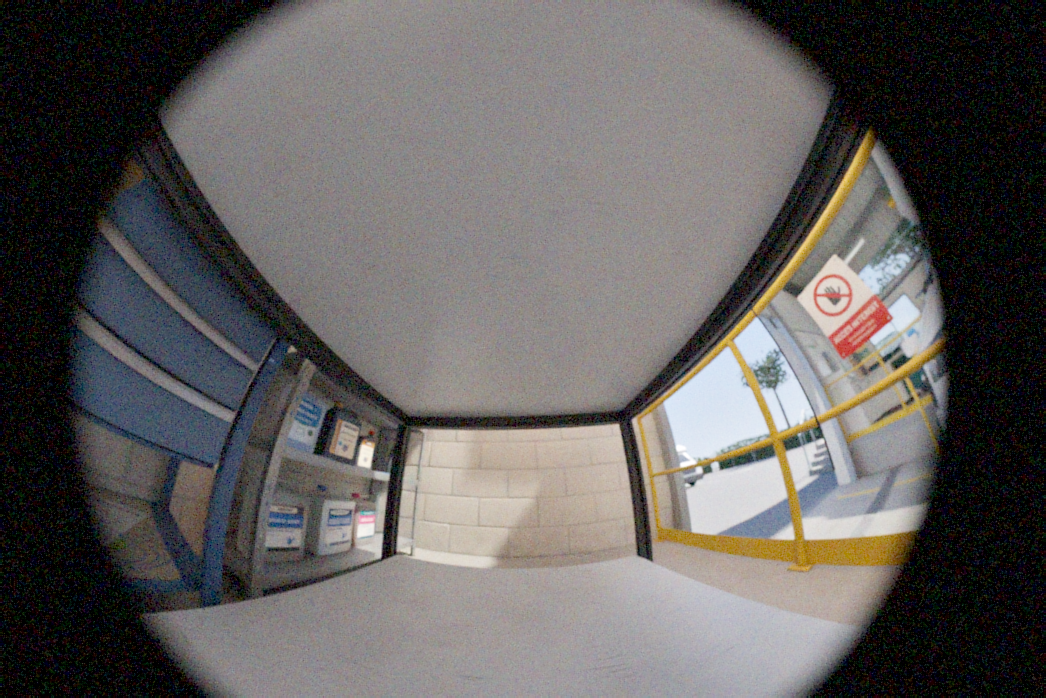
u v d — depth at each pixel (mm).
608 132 118
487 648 174
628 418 709
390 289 292
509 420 772
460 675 116
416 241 229
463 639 192
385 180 157
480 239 234
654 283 274
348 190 156
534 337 400
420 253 245
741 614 99
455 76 78
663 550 881
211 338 174
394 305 321
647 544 497
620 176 155
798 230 97
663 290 283
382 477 938
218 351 198
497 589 387
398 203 183
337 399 1085
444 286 296
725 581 358
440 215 203
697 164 118
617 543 1170
